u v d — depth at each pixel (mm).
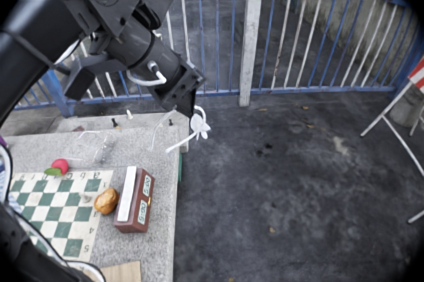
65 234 510
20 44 134
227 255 1119
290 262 1080
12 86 139
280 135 1757
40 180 628
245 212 1293
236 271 1060
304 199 1343
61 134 779
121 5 193
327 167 1516
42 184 617
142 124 1242
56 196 589
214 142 1713
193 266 1081
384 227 1174
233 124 1863
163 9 257
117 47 234
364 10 2414
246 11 1462
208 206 1325
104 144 738
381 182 1404
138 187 552
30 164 674
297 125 1840
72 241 498
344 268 1035
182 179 1469
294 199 1345
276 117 1920
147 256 480
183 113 387
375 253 1072
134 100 1939
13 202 562
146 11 243
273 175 1480
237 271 1060
